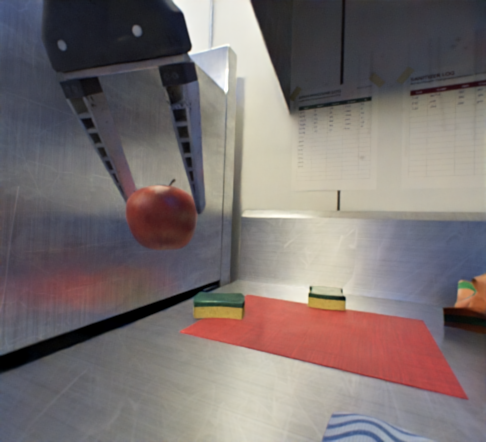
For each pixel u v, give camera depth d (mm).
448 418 236
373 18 708
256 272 770
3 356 577
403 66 677
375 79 701
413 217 625
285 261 737
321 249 699
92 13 171
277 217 750
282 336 395
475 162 612
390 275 634
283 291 668
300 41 786
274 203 801
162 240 226
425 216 619
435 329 446
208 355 334
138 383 272
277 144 804
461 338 413
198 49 929
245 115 849
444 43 643
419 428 223
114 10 167
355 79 721
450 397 266
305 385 278
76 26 178
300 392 266
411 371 310
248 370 303
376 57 702
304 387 274
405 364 325
